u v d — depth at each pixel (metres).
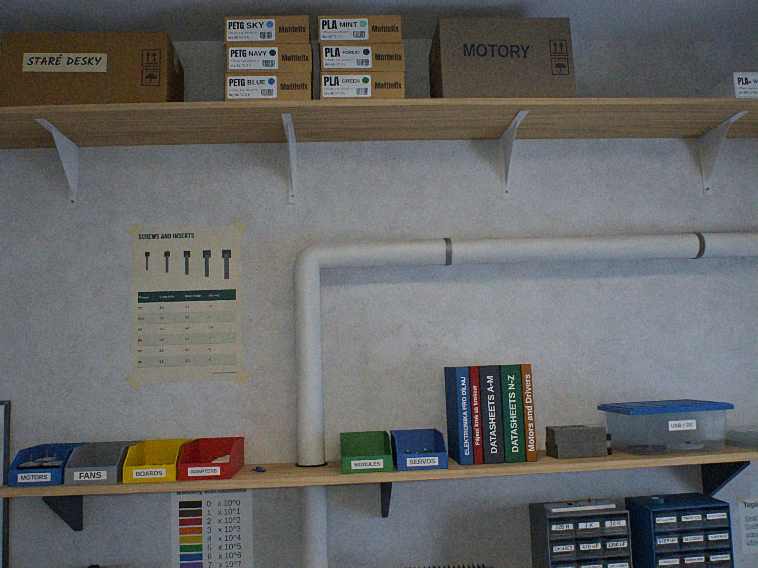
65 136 1.659
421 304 1.753
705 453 1.531
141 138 1.704
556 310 1.774
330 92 1.557
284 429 1.690
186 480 1.448
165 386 1.685
